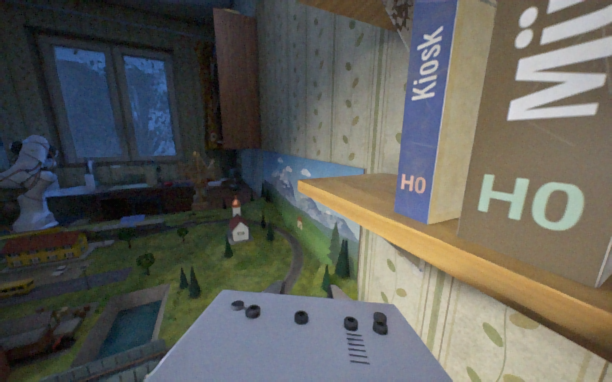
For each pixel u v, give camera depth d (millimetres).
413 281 392
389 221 175
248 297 103
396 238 169
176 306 535
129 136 2280
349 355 71
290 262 730
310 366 65
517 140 111
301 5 705
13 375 377
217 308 92
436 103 148
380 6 304
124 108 2217
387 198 237
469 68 146
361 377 63
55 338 435
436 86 147
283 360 67
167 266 705
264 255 742
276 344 73
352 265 557
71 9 1861
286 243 865
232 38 1208
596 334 82
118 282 625
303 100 754
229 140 1308
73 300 554
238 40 1223
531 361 250
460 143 158
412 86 164
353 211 218
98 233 886
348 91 518
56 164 2011
